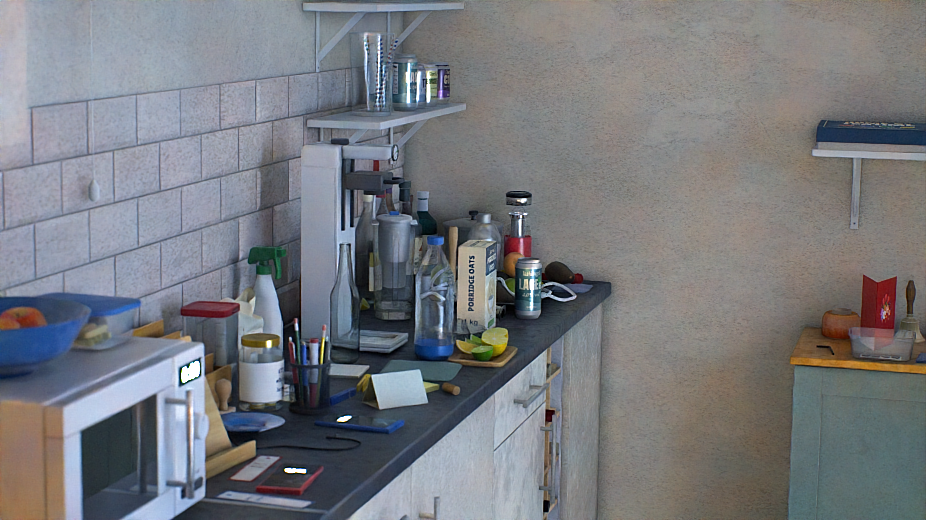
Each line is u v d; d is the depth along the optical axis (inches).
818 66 184.87
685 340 193.07
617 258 193.80
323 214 154.20
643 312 193.89
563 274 187.96
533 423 164.89
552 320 171.47
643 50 189.66
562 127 193.33
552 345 179.26
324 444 124.22
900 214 184.80
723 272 190.82
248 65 154.59
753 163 188.21
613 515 198.27
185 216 143.02
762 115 187.21
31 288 119.66
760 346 190.90
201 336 147.36
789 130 186.66
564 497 182.09
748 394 192.03
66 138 123.10
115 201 131.12
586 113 192.37
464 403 137.71
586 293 186.81
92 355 103.18
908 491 173.40
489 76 194.74
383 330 165.26
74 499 92.60
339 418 130.13
